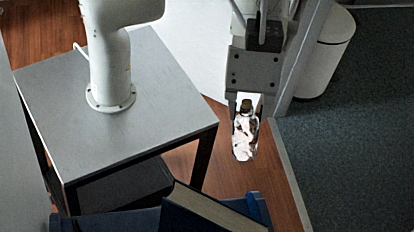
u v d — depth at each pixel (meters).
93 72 1.051
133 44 1.246
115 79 1.048
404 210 1.761
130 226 0.929
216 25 1.699
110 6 0.884
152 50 1.235
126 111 1.133
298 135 1.936
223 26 1.684
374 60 2.161
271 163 1.867
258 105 1.940
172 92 1.163
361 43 2.218
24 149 0.755
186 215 0.694
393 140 1.928
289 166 1.858
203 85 1.985
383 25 2.288
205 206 0.689
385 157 1.884
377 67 2.139
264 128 1.953
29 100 1.150
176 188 0.704
